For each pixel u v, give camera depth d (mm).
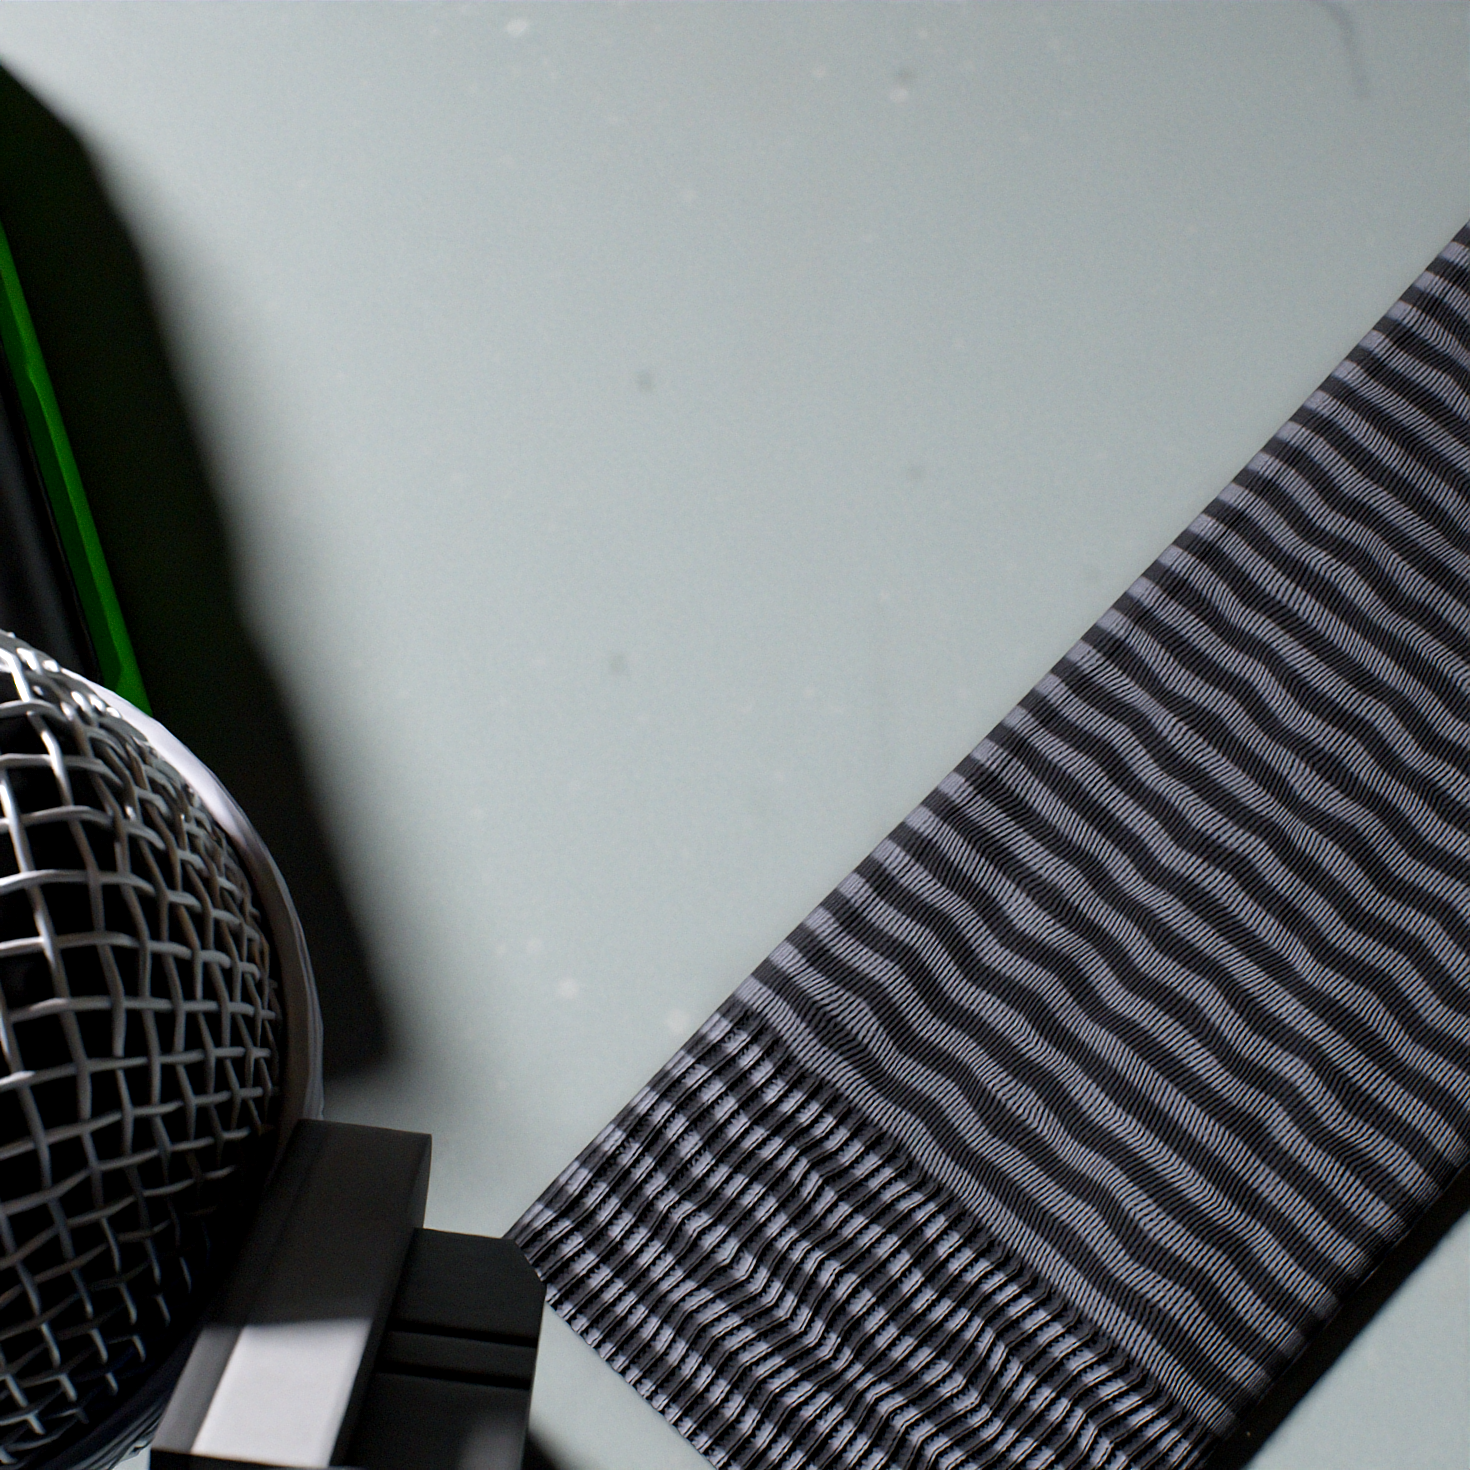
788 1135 285
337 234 326
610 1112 289
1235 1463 277
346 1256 112
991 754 301
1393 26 338
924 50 336
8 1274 108
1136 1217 282
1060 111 333
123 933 111
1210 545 310
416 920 296
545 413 318
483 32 336
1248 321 323
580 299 323
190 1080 117
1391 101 334
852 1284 280
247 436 317
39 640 278
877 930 293
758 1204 283
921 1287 280
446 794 301
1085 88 334
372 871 298
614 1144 285
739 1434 275
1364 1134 286
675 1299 279
